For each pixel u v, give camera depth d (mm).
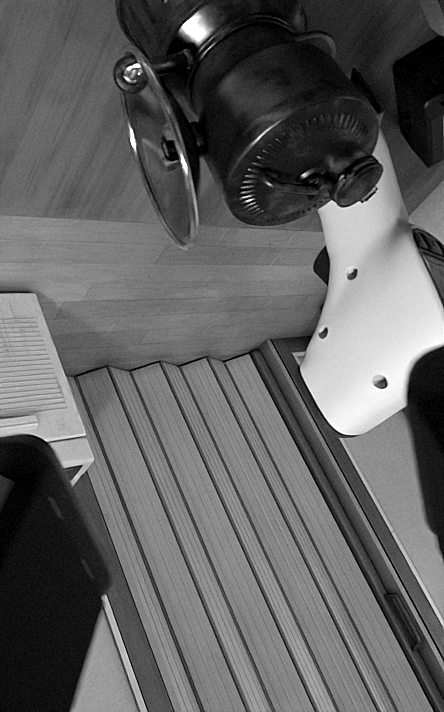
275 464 2346
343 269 279
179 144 192
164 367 2294
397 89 346
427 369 63
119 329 2052
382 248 268
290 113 196
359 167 213
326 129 204
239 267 2035
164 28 226
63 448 1493
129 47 203
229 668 1800
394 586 2162
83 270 1742
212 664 1802
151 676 1624
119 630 1653
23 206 317
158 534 1948
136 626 1676
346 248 279
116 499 1966
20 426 1450
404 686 2050
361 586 2177
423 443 63
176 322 2156
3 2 234
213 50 221
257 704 1801
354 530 2264
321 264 298
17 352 1580
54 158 300
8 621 59
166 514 1978
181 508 2049
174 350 2309
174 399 2243
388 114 370
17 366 1557
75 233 1613
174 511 2007
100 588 77
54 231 1578
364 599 2160
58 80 268
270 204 223
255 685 1841
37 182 308
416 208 468
